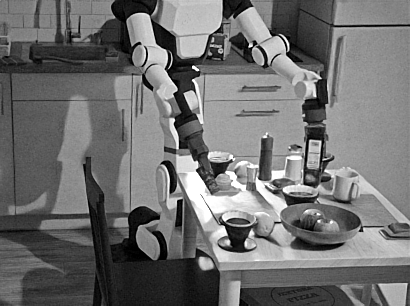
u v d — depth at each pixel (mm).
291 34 4933
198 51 3357
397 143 4548
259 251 2599
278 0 4845
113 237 4508
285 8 4866
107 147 4403
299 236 2606
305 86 3180
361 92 4424
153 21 3329
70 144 4374
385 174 4603
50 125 4326
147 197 4527
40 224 4578
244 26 3388
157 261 3181
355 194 2977
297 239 2691
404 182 4633
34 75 4228
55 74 4239
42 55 4656
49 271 4112
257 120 4451
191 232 3279
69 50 4666
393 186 4634
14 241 4434
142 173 4477
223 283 2576
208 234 2712
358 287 4030
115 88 4300
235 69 4304
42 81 4243
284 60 3315
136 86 4309
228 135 4460
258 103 4419
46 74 4233
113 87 4297
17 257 4253
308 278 2623
